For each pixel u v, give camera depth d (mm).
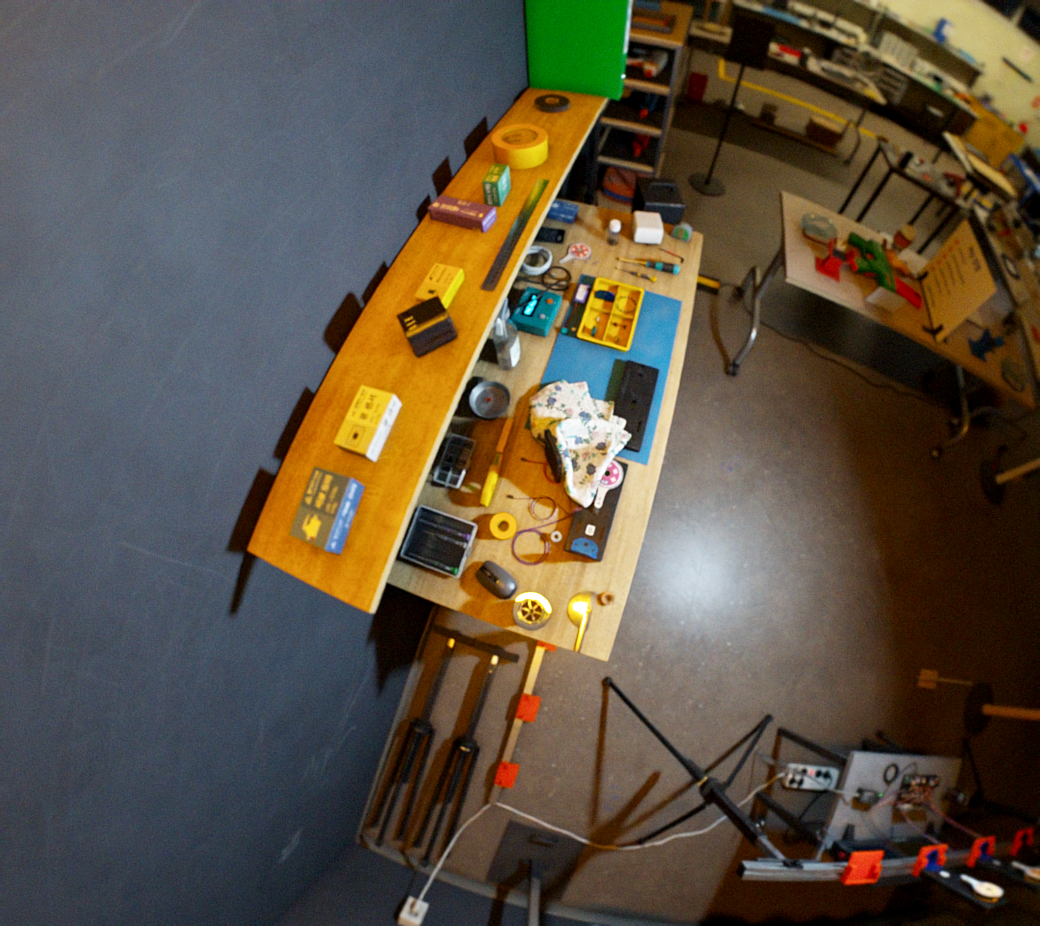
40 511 213
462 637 1558
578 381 1110
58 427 221
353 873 1067
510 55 724
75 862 187
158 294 288
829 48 2814
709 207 2374
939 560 1578
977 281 928
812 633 1538
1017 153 2436
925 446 1782
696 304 2100
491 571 935
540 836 1326
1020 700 1234
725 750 1409
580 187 1832
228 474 454
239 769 546
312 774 839
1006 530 1579
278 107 318
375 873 1116
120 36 128
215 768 481
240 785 548
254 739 588
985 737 1214
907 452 1778
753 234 2288
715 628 1582
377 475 540
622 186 2134
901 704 1373
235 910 500
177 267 298
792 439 1831
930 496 1691
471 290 633
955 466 1733
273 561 507
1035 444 1734
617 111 1640
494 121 803
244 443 470
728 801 912
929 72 2444
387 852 1268
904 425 1828
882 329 2038
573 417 1045
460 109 656
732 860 1226
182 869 372
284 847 721
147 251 259
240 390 439
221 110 259
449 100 609
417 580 961
